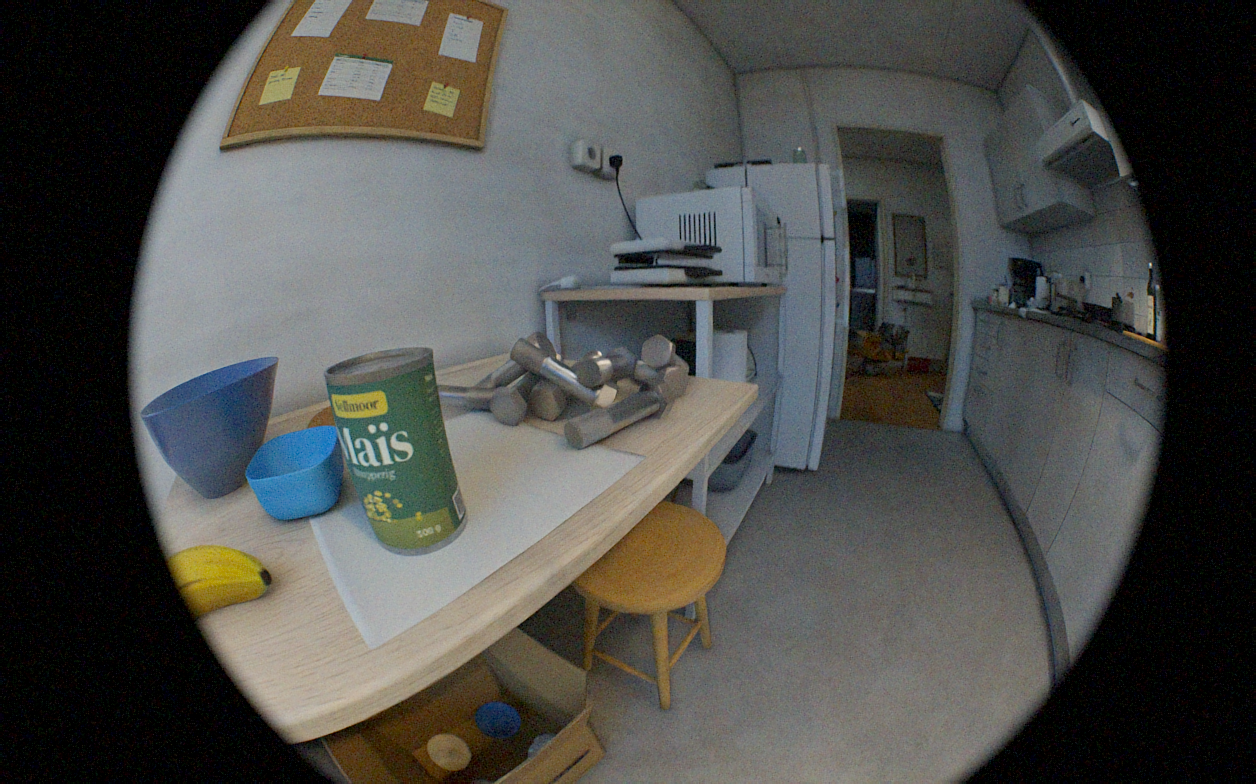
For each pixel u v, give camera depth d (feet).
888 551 3.098
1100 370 0.983
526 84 2.198
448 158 1.834
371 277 1.556
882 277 12.025
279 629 0.166
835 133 5.945
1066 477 1.398
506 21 1.763
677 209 3.341
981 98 3.341
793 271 4.723
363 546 0.480
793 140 6.544
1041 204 2.307
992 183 4.072
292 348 1.138
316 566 0.365
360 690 0.174
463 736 1.140
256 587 0.182
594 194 3.193
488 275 2.329
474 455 0.950
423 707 1.057
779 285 4.876
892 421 6.859
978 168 4.194
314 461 0.659
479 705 1.468
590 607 1.910
